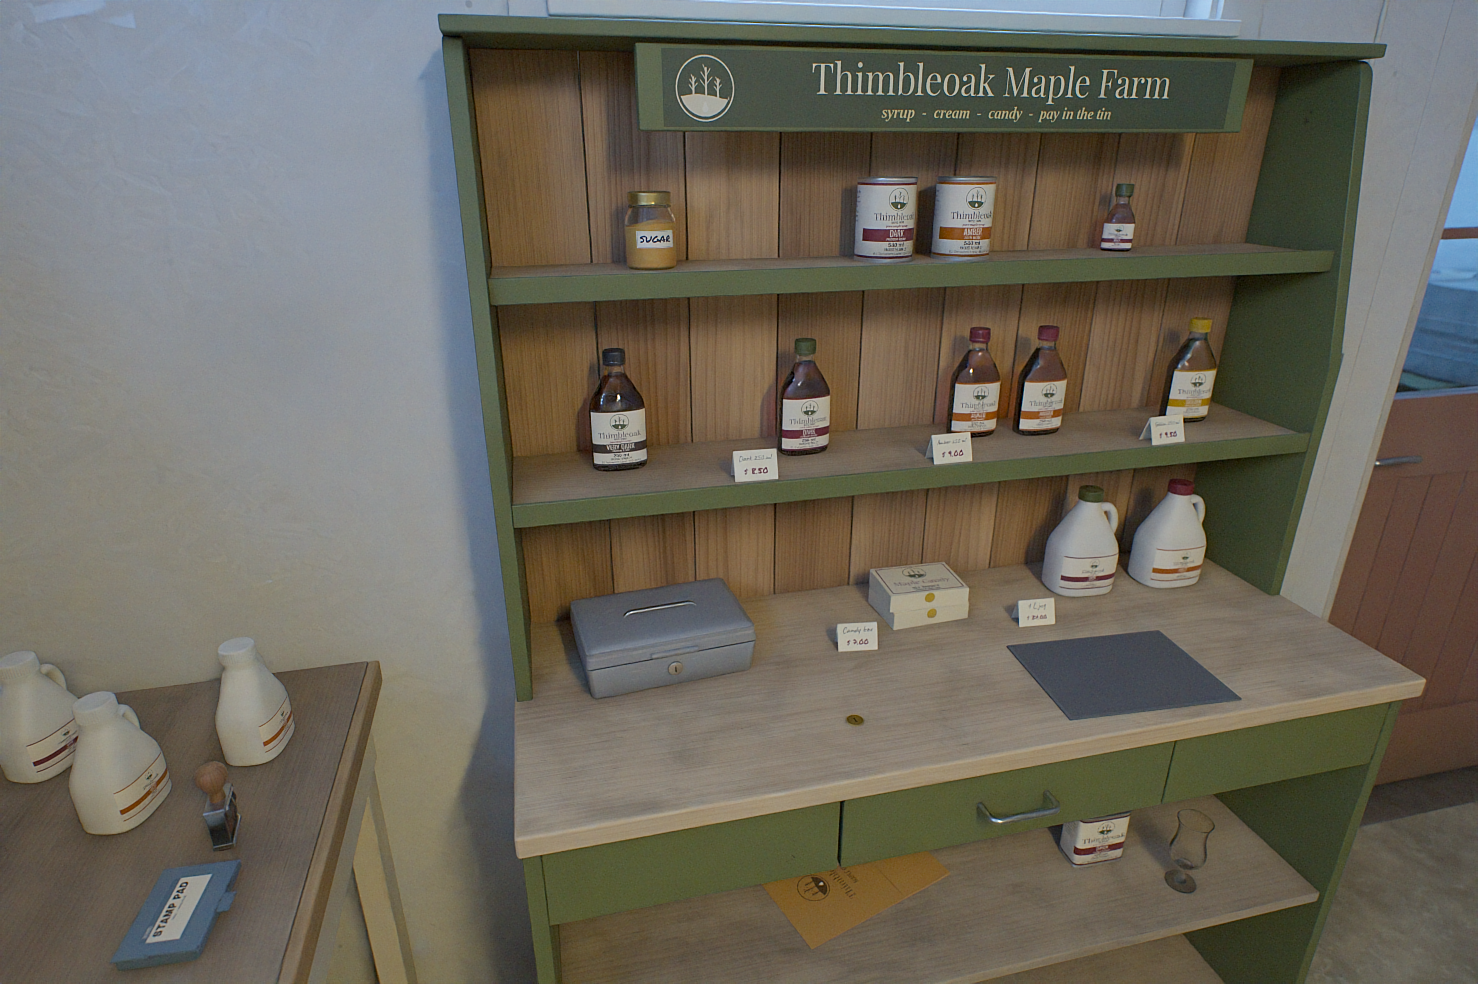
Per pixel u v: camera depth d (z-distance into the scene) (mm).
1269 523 1468
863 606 1451
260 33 1041
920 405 1427
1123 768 1191
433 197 1152
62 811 1003
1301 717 1213
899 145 1261
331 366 1199
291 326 1168
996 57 1096
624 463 1226
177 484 1208
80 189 1055
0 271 1066
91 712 935
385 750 1442
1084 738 1125
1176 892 1437
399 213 1149
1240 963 1628
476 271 1009
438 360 1231
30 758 1031
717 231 1243
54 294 1089
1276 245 1403
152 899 865
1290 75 1349
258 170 1092
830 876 1467
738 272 1095
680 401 1324
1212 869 1482
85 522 1197
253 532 1257
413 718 1432
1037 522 1575
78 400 1139
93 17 997
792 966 1308
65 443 1154
